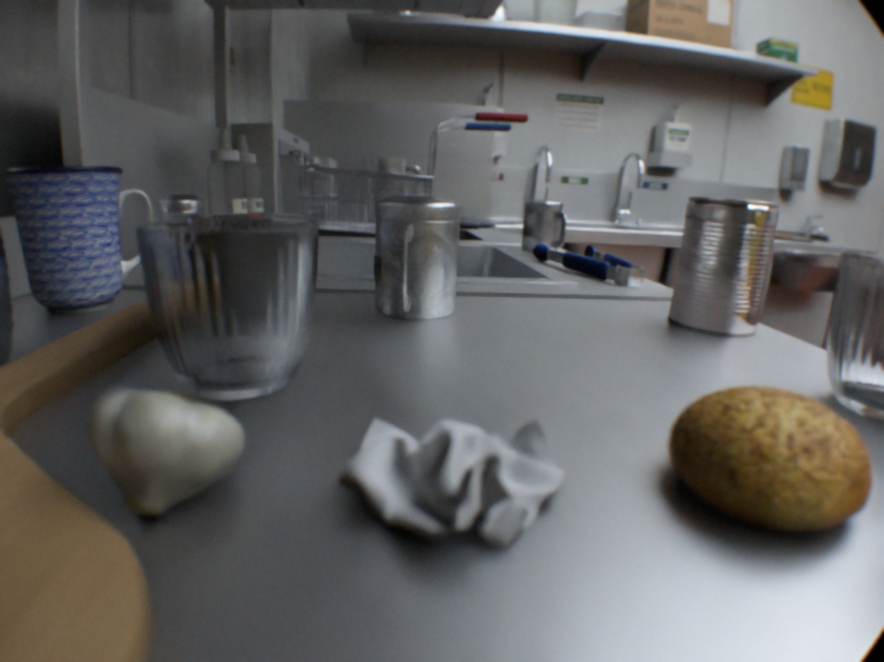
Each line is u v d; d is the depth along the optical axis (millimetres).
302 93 1988
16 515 121
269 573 125
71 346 257
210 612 111
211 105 1006
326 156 1588
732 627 108
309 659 101
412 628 111
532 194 2257
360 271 956
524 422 218
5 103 430
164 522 142
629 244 1749
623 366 296
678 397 251
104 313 379
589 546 140
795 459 136
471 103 2202
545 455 176
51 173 324
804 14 2098
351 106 1546
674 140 2166
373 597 119
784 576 123
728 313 367
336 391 245
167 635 103
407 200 366
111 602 98
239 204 762
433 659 102
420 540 141
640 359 311
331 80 2146
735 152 2307
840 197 2391
